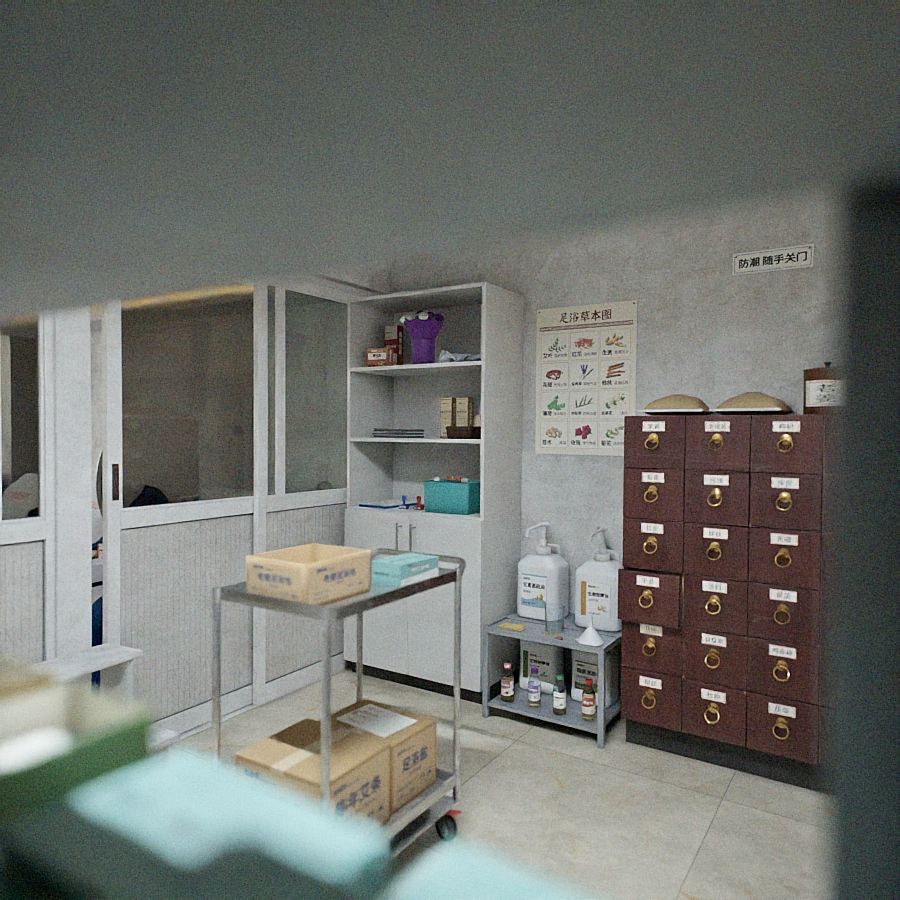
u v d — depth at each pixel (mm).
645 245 3115
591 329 3253
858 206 295
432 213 326
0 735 508
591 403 3259
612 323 3198
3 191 304
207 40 184
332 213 327
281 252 399
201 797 415
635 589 2707
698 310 2997
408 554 2184
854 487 297
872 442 294
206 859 242
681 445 2651
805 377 2600
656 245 3089
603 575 3025
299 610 1728
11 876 373
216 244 384
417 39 183
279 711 3133
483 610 3168
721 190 293
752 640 2529
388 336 3712
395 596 1879
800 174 276
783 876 2013
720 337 2950
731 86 206
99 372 5438
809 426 2418
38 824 388
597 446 3247
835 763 303
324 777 1662
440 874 344
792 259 2795
